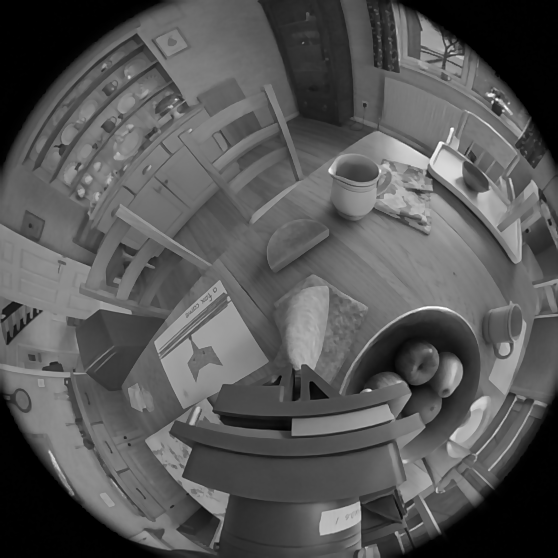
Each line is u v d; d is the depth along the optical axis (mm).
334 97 1056
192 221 1546
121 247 1176
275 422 59
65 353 1573
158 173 963
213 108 1047
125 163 743
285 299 288
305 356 130
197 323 370
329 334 288
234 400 63
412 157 337
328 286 309
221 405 60
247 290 358
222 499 202
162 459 262
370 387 205
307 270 336
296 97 1344
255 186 1440
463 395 128
